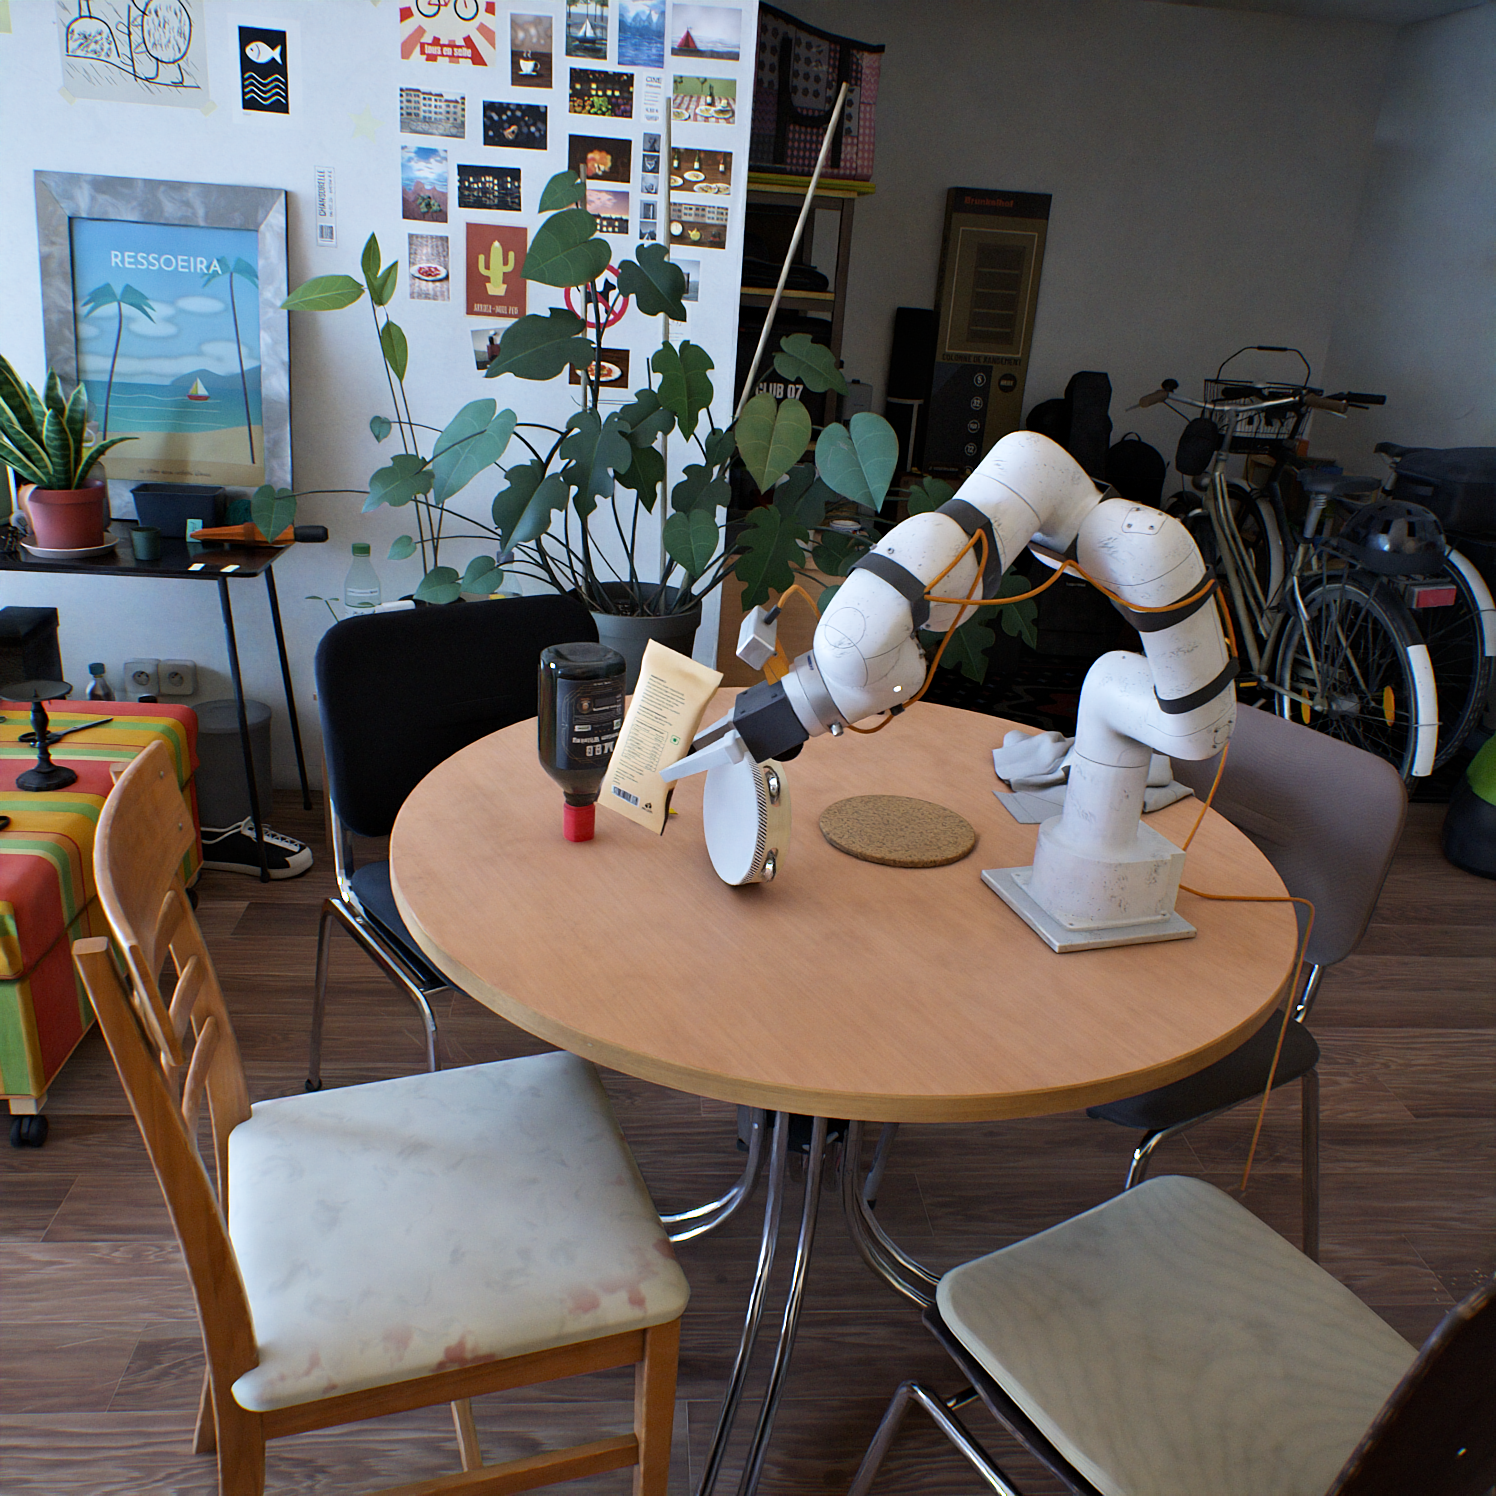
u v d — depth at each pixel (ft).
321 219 9.319
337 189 9.262
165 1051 3.118
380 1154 4.415
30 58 8.802
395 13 8.895
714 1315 5.861
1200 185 16.678
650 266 8.085
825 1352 5.709
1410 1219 6.811
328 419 9.832
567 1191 4.321
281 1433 3.729
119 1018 3.101
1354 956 9.470
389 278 9.113
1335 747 5.703
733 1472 5.118
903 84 15.940
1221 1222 4.449
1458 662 14.043
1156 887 4.464
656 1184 6.647
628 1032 3.724
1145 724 4.120
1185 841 5.275
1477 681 11.665
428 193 9.319
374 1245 4.025
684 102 9.250
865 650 3.553
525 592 10.454
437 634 6.607
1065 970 4.232
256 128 9.076
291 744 10.749
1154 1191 4.583
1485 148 14.461
